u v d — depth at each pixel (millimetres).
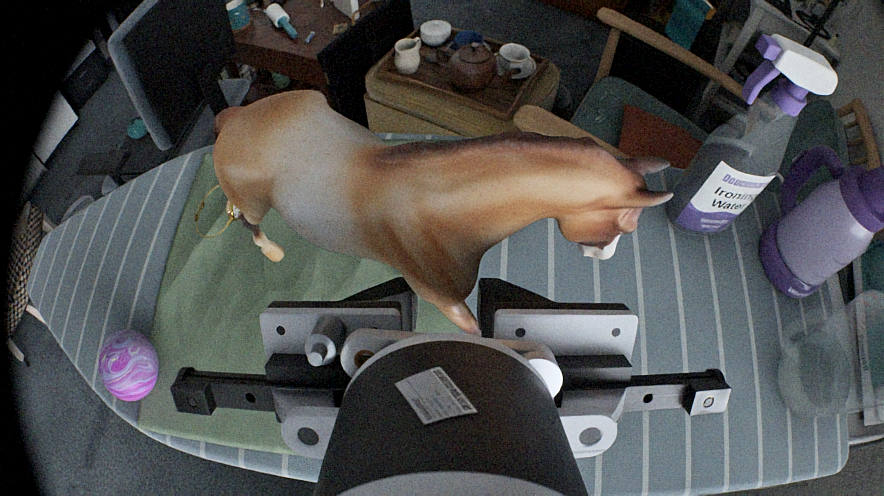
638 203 124
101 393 331
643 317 428
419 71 1152
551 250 442
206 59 822
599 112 1181
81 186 1368
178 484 1060
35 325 1114
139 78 591
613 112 1188
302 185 144
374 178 141
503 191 128
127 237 395
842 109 880
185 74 758
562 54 1858
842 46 1064
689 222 446
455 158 129
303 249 414
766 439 398
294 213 152
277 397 112
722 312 441
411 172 136
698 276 453
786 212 464
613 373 128
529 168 122
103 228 395
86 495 955
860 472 531
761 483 382
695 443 390
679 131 1119
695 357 420
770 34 1188
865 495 491
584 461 375
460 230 145
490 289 182
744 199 397
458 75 1055
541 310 130
